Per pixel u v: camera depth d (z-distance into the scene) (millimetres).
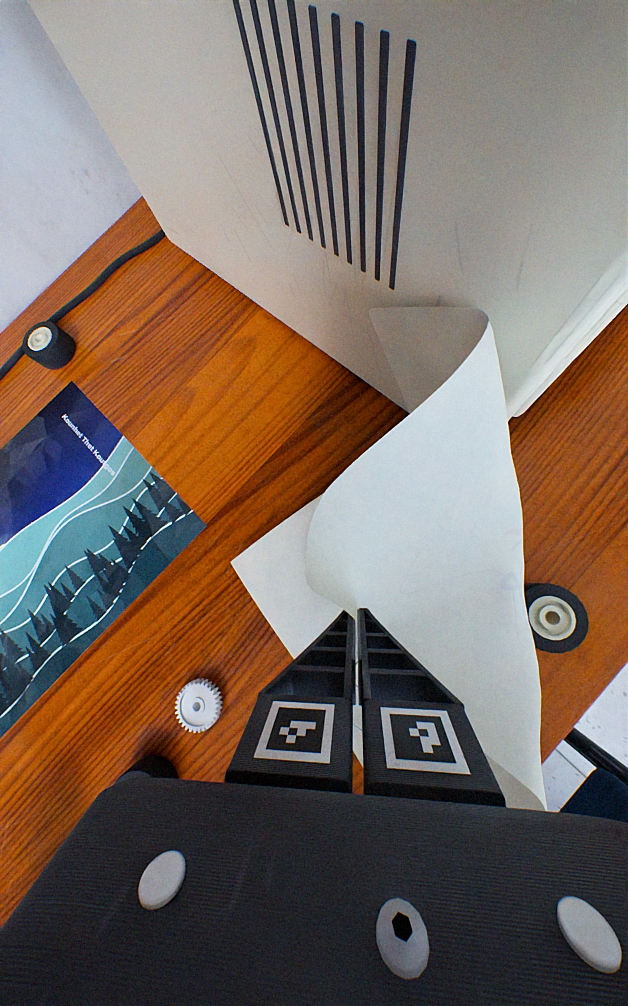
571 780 774
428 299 137
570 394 223
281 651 217
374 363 208
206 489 251
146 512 255
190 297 294
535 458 218
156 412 274
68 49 181
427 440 127
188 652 227
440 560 157
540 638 178
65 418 287
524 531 209
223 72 122
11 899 211
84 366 297
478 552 155
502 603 155
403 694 93
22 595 256
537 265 97
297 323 242
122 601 242
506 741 136
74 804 217
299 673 96
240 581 232
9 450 289
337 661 107
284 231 170
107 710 227
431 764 62
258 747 67
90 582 250
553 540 206
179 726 217
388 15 78
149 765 202
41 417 292
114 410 281
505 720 140
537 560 205
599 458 212
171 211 247
